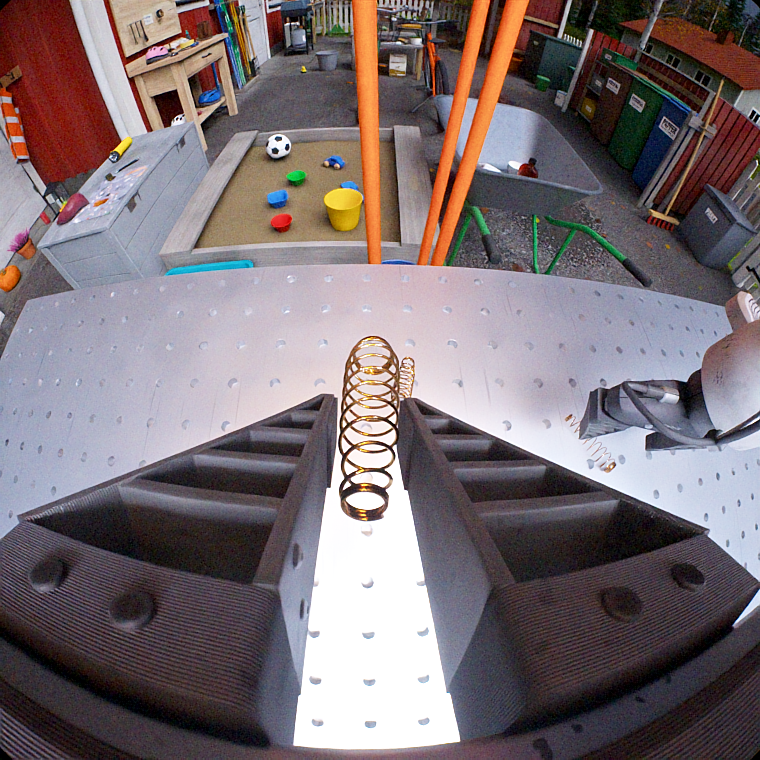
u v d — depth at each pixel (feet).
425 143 7.012
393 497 1.032
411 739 0.665
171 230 4.388
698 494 1.020
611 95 6.946
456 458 0.221
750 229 4.421
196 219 4.207
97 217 3.007
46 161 5.128
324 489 0.236
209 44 5.127
